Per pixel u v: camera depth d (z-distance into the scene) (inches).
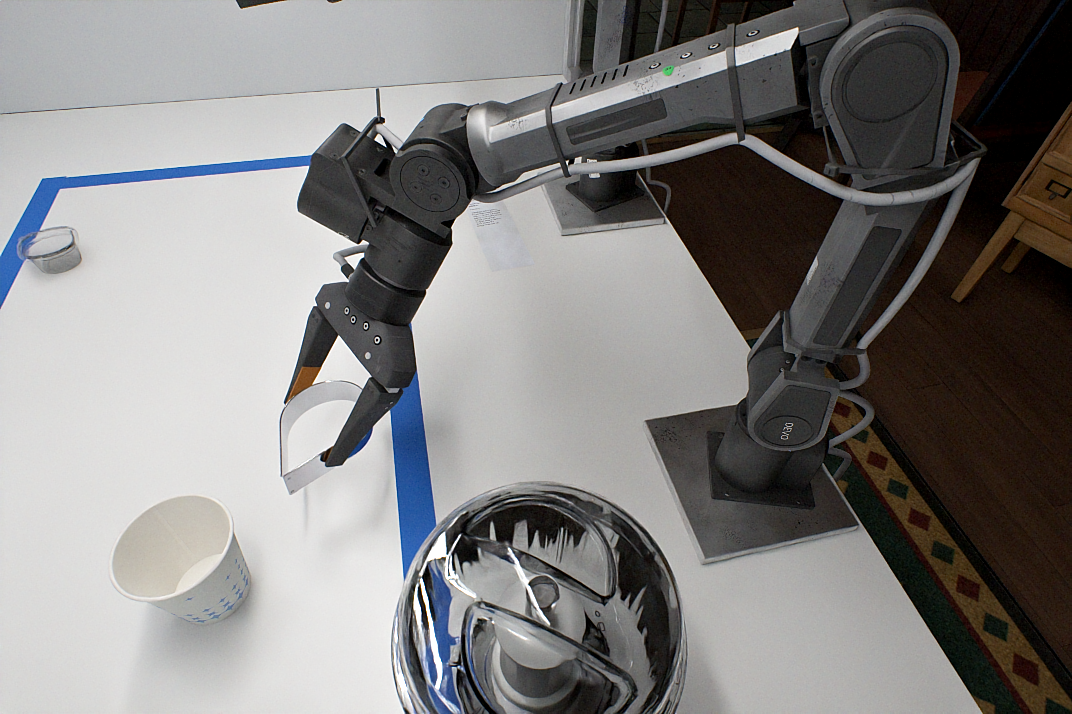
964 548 56.72
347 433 20.62
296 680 19.42
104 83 44.05
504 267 33.66
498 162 15.87
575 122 14.70
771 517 23.21
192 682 19.30
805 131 111.96
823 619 21.16
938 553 56.32
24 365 27.98
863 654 20.41
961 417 67.52
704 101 13.69
